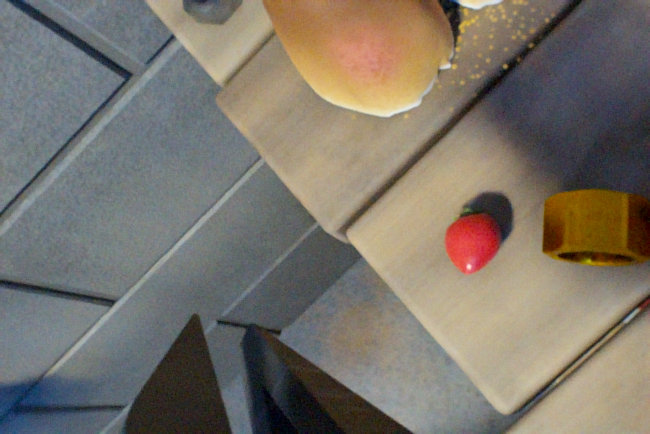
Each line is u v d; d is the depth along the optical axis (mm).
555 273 281
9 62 424
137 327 765
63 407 803
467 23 325
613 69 292
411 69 304
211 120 586
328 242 924
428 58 307
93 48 463
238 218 732
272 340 169
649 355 260
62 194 537
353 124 336
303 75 331
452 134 314
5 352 642
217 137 608
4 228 527
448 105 319
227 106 370
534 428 270
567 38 304
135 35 469
